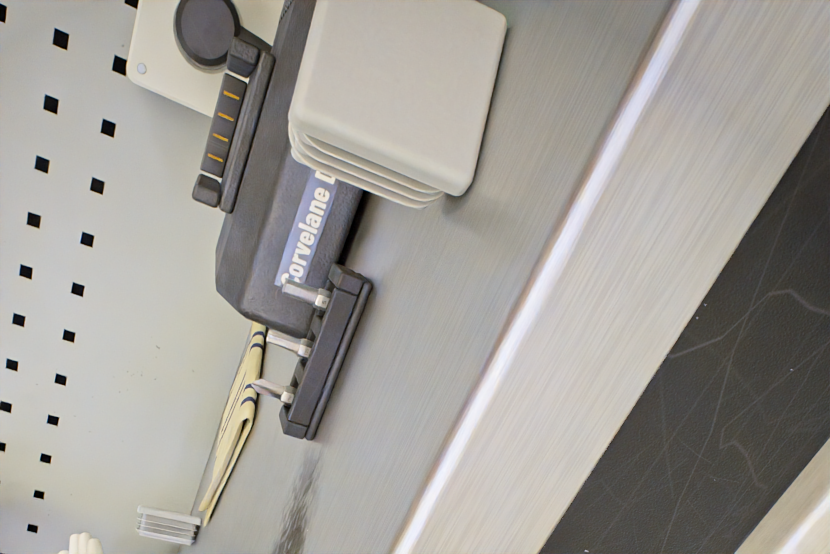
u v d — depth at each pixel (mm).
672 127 123
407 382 188
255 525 340
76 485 618
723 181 129
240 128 305
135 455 609
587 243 133
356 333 250
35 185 485
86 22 439
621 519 176
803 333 153
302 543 250
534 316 140
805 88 122
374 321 232
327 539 222
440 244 190
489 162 172
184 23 385
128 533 653
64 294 528
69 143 474
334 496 227
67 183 487
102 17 438
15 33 438
